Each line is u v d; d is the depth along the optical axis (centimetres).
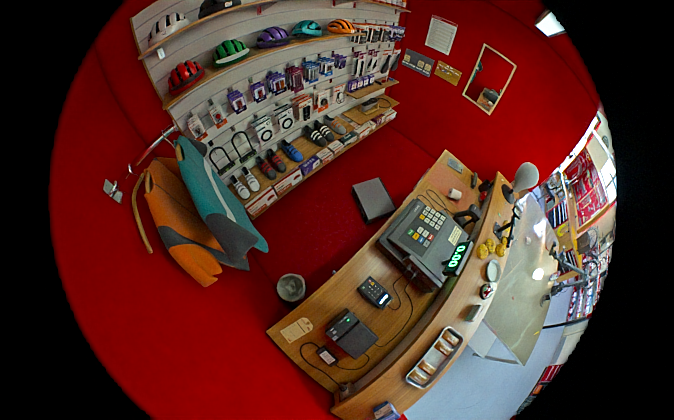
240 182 131.1
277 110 120.2
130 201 33.3
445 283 78.5
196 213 66.1
